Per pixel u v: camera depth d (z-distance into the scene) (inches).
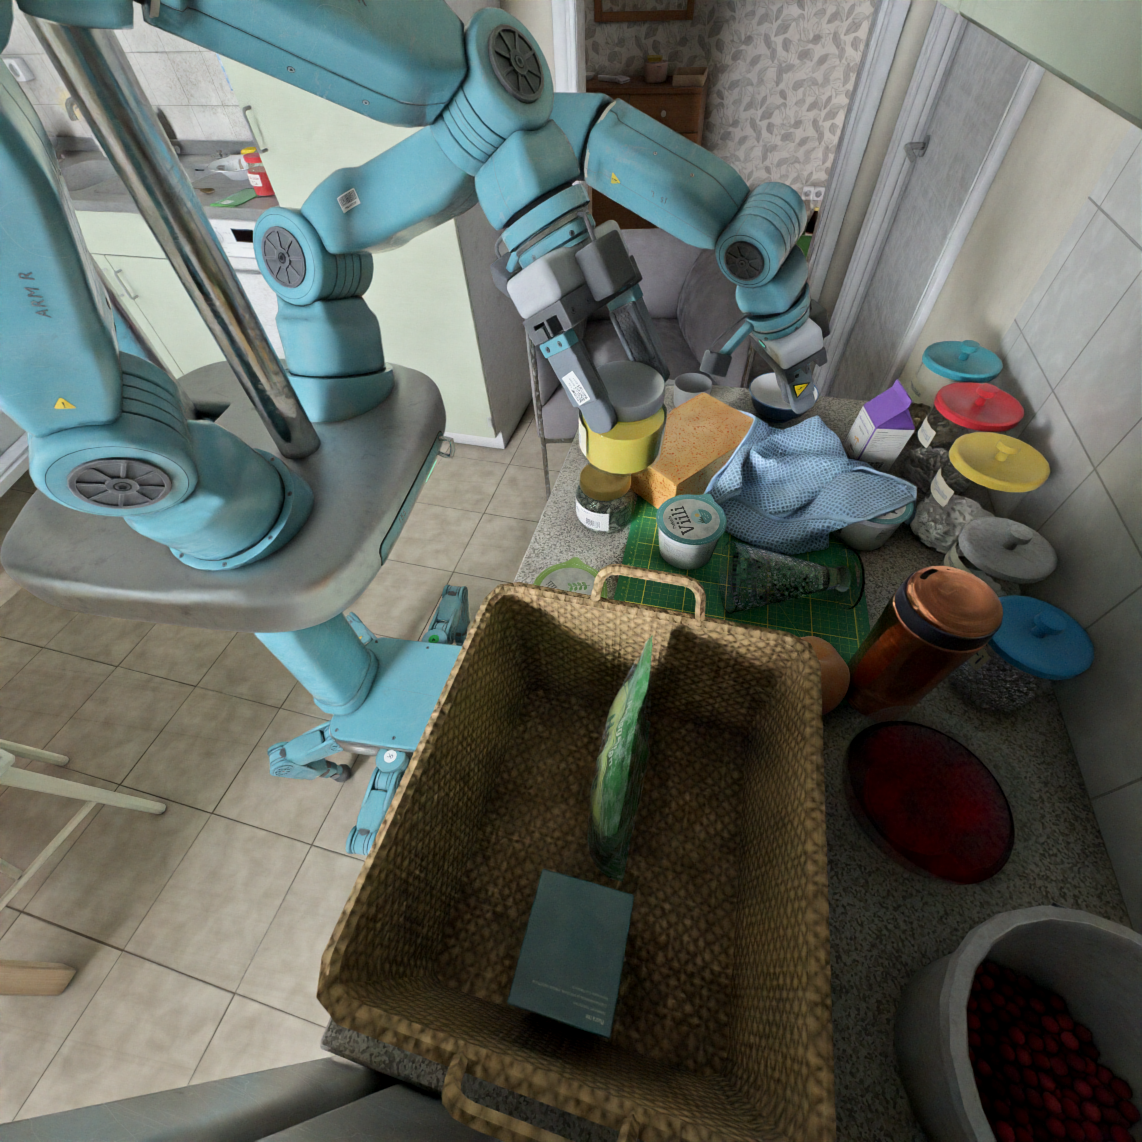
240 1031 43.37
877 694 20.20
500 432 87.94
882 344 62.01
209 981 45.56
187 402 28.99
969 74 50.02
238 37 10.84
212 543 21.32
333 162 60.46
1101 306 23.26
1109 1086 14.25
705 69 118.87
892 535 27.93
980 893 17.71
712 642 17.45
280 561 22.89
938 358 29.65
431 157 22.19
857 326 74.94
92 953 47.18
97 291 14.37
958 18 52.82
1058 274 26.72
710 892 17.85
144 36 75.25
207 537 20.89
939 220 51.06
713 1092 13.27
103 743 59.67
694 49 118.69
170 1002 44.74
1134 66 4.92
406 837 14.08
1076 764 20.21
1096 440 22.16
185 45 74.81
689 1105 11.36
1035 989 15.50
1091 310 23.85
